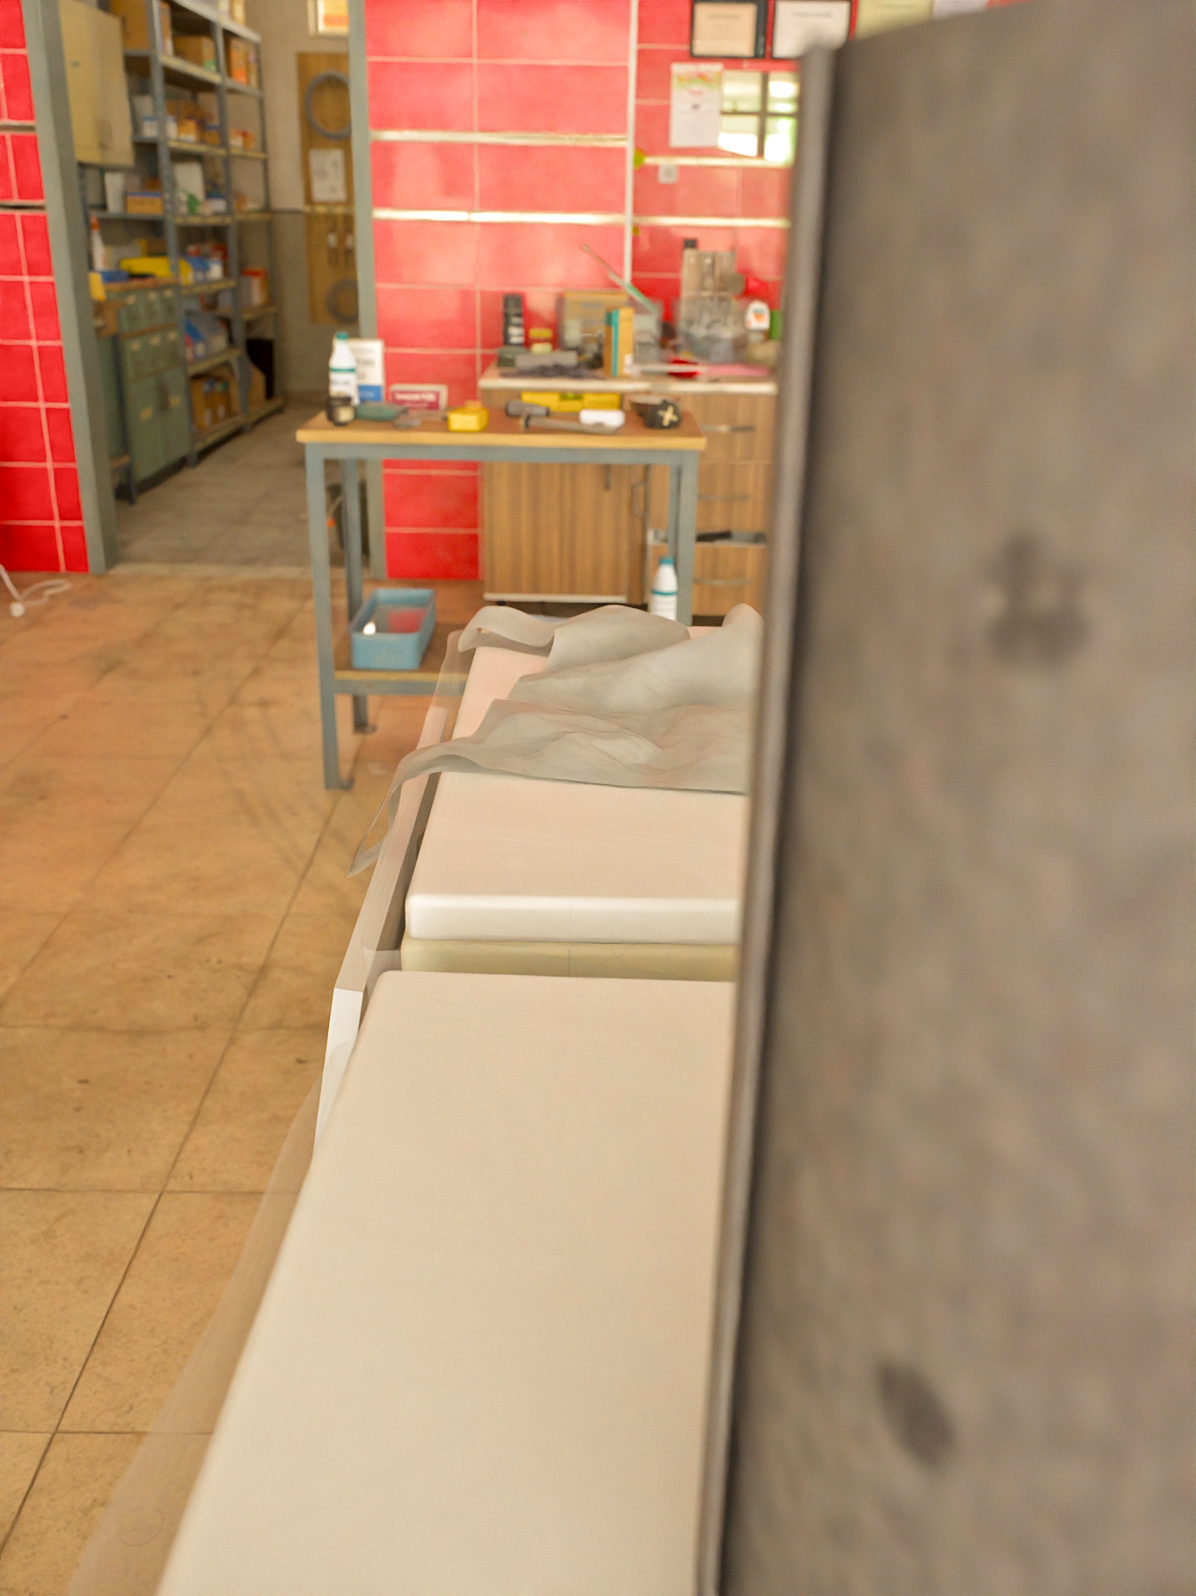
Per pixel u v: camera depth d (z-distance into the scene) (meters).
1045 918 0.221
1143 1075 0.214
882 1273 0.273
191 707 3.710
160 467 6.623
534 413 3.128
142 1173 1.910
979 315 0.210
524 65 4.433
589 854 0.863
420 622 3.166
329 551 5.462
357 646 3.087
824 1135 0.286
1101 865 0.211
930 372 0.222
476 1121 0.614
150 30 6.444
